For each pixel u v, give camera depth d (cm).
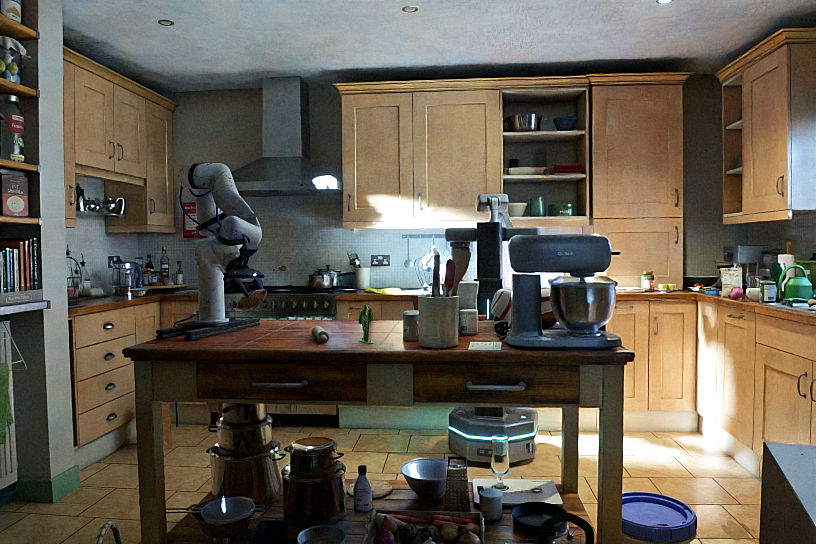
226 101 452.2
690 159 422.4
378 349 180.6
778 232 377.9
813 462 97.3
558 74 421.7
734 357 318.1
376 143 409.9
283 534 193.6
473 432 322.3
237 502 211.9
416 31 335.7
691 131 421.6
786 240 368.4
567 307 177.4
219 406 255.8
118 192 416.0
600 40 351.1
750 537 235.9
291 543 199.3
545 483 242.8
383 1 293.7
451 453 345.1
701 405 360.8
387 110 408.4
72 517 260.6
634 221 392.8
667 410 371.7
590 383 176.4
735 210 385.7
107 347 338.2
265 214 452.2
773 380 277.0
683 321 369.3
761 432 286.6
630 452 341.2
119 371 350.1
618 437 175.6
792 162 307.7
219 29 327.5
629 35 342.3
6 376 245.0
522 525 204.9
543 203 405.1
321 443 225.5
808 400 246.6
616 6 300.3
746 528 243.6
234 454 226.4
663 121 389.5
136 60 377.4
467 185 405.2
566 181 426.0
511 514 219.9
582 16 314.0
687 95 421.0
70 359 307.6
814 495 84.2
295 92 420.6
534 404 178.2
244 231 187.1
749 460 306.2
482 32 338.0
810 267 308.9
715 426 349.0
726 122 384.2
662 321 370.8
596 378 176.2
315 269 450.1
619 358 172.8
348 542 200.0
